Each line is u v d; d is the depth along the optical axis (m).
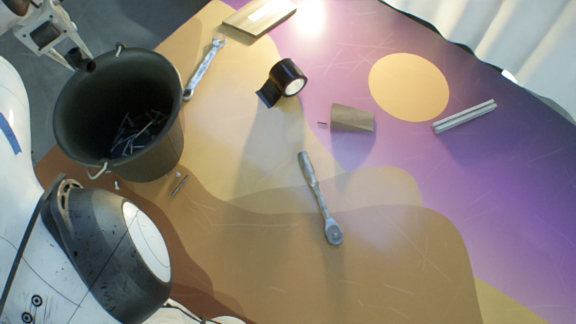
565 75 0.993
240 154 1.027
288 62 1.051
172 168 1.004
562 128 1.058
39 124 2.067
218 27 1.220
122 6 2.455
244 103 1.094
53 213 0.220
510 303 0.849
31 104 2.129
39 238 0.219
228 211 0.962
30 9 0.493
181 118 1.076
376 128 1.058
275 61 1.157
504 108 1.087
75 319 0.218
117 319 0.231
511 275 0.879
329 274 0.894
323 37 1.197
